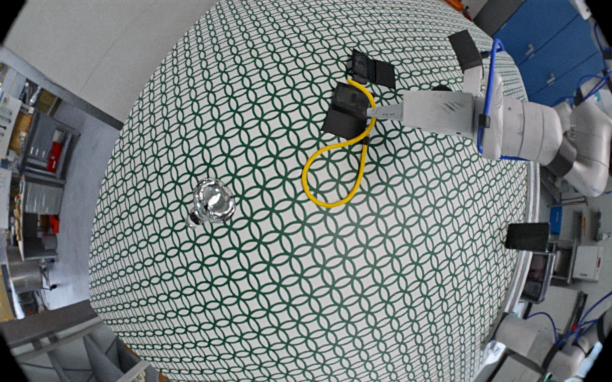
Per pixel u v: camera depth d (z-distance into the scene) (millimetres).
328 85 355
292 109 347
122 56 334
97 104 339
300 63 362
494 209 326
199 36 380
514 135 116
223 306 298
